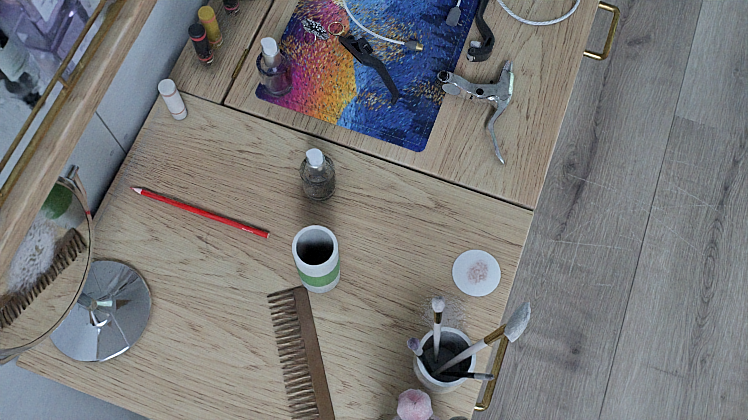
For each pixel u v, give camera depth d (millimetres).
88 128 798
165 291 821
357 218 855
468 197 867
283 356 798
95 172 846
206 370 791
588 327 1584
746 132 1756
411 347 630
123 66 826
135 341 794
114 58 506
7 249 459
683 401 1533
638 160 1725
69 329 791
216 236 844
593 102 1777
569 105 1773
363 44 919
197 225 849
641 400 1532
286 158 880
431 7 957
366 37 939
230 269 831
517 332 639
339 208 859
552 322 1587
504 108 895
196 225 848
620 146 1737
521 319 643
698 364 1560
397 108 904
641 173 1714
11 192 464
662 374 1552
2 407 822
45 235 639
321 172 808
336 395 784
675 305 1604
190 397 781
